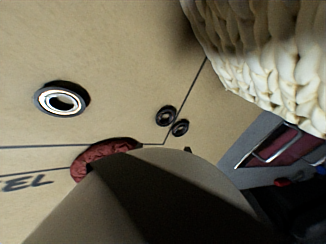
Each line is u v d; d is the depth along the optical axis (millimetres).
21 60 110
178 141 243
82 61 120
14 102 123
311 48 70
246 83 138
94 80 131
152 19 122
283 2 63
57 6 101
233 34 98
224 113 245
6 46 104
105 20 111
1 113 125
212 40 119
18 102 124
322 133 121
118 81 139
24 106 126
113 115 160
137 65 137
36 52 109
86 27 110
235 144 341
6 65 109
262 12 72
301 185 1134
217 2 87
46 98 121
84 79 128
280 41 76
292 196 1103
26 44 106
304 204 1062
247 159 419
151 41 130
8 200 178
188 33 139
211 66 173
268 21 72
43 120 138
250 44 94
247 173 513
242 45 103
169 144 238
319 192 1086
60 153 165
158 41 132
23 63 111
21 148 147
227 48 115
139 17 118
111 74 133
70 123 148
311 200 1068
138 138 199
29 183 174
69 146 164
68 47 113
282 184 681
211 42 126
